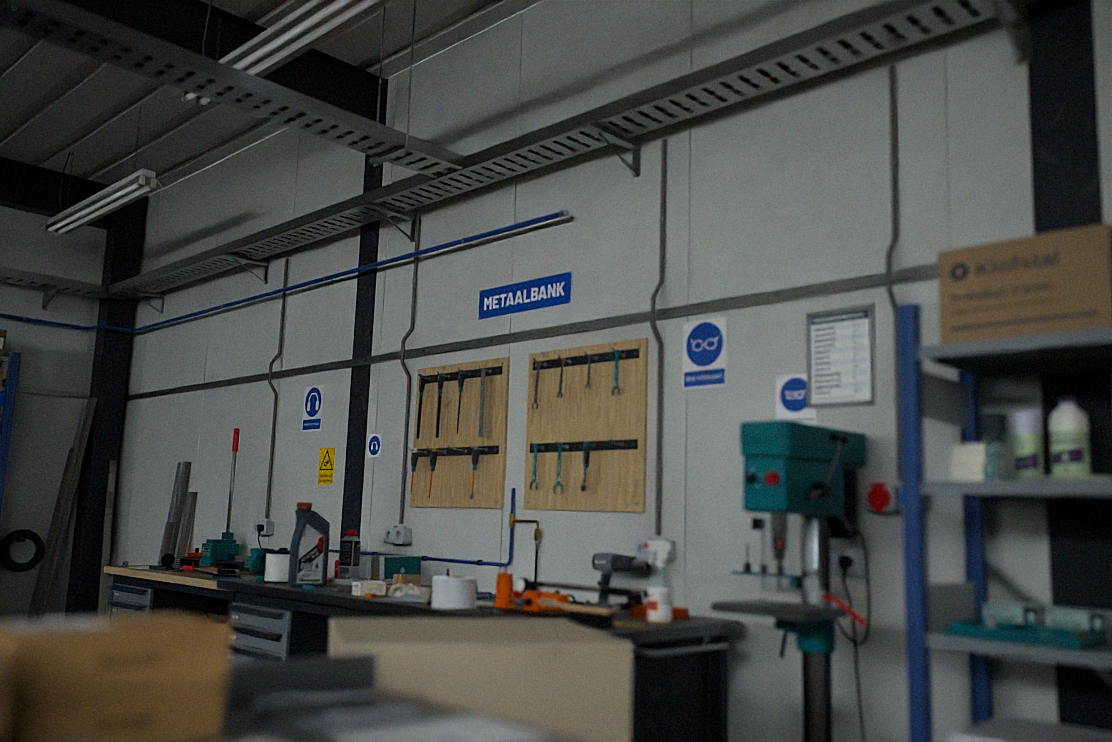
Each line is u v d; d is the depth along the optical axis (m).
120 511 7.124
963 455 2.486
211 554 5.586
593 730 2.195
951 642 2.375
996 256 2.488
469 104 4.813
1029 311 2.413
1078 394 2.679
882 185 3.179
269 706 1.714
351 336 5.284
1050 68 2.851
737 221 3.568
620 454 3.792
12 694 1.290
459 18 4.759
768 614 2.640
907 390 2.534
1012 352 2.562
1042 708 2.644
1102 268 2.311
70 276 7.223
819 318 3.266
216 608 5.198
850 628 3.054
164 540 6.295
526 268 4.353
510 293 4.401
